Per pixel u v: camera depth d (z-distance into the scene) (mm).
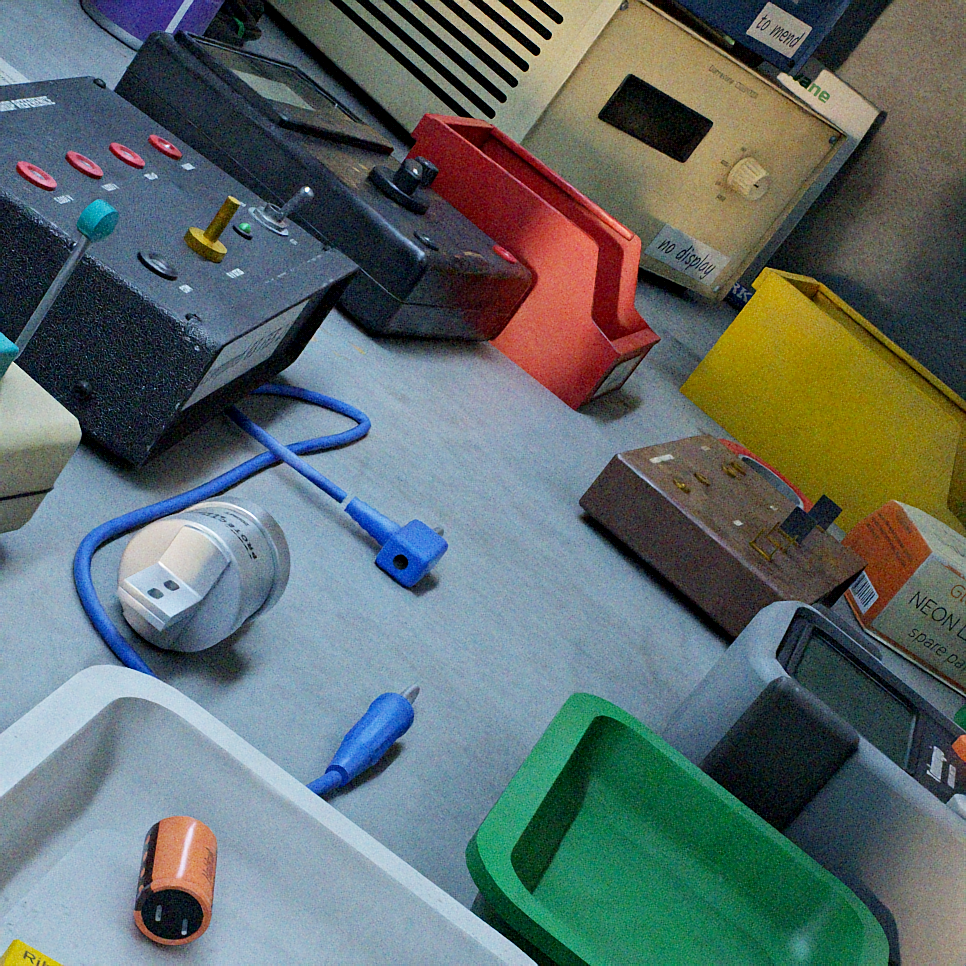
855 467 934
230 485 511
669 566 671
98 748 346
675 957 445
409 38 1049
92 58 792
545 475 701
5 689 367
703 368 959
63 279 385
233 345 502
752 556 670
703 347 1105
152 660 412
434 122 793
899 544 814
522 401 764
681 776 485
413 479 609
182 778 353
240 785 352
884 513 840
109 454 483
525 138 998
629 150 1056
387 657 487
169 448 509
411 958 354
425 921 352
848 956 463
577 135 1021
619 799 487
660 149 1069
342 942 354
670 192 1106
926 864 499
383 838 411
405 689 463
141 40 845
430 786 444
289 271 544
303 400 605
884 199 1457
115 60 813
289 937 352
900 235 1461
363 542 540
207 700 413
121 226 489
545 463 714
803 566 704
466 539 594
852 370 928
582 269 789
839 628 575
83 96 567
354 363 669
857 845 502
